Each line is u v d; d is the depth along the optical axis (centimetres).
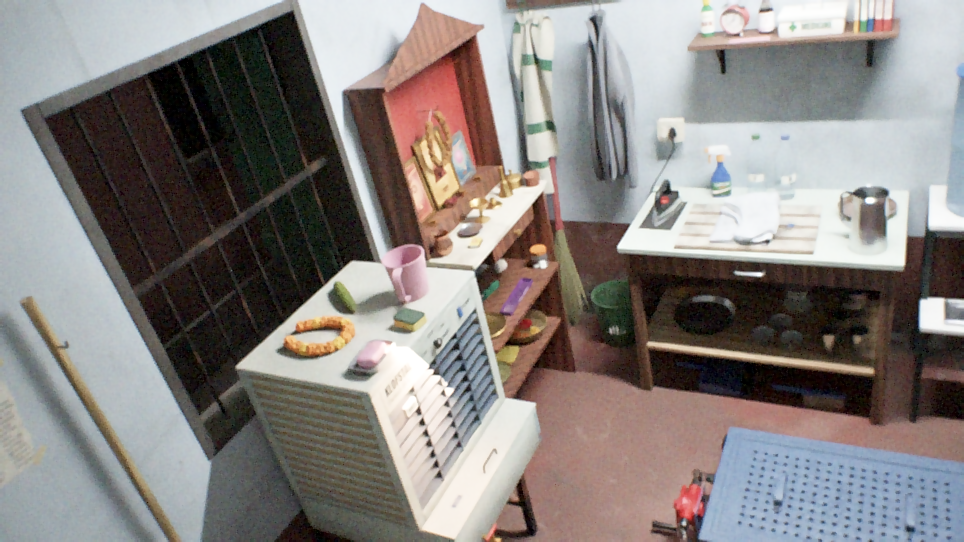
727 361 335.6
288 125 237.3
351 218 250.8
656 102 312.5
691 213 302.7
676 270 290.6
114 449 169.7
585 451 306.4
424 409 203.0
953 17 249.5
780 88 287.1
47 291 158.1
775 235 275.6
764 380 320.9
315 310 218.5
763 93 291.0
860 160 288.3
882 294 257.1
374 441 189.9
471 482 215.0
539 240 317.4
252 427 213.2
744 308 326.0
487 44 315.3
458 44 262.6
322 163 237.5
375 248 257.0
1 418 151.4
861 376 311.1
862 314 304.9
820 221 279.9
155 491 185.8
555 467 302.1
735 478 256.6
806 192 300.9
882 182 289.0
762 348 300.9
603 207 352.3
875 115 277.1
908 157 279.8
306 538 237.2
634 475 290.2
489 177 300.0
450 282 216.7
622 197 344.7
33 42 151.6
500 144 332.2
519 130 347.6
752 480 254.4
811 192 300.1
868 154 285.7
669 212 303.9
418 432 201.4
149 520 184.8
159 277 187.6
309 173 232.6
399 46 261.1
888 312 259.7
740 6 265.7
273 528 223.7
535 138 332.4
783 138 286.9
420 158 270.7
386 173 248.4
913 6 252.9
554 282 326.3
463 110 298.8
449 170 286.5
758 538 234.6
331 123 232.5
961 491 234.1
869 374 277.4
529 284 305.5
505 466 223.3
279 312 226.2
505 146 336.5
